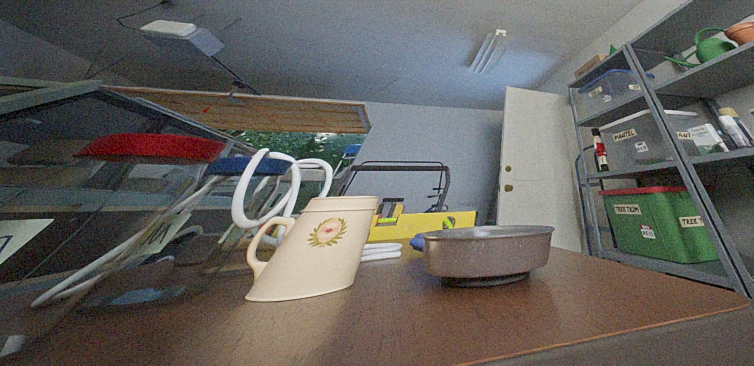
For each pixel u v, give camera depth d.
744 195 1.238
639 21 2.360
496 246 0.228
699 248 1.095
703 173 1.440
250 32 2.660
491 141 4.618
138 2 2.237
